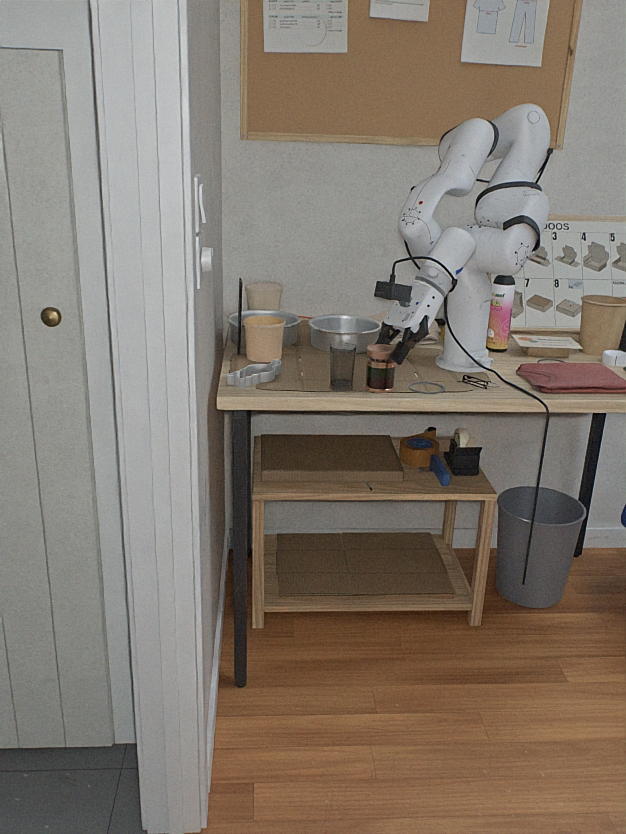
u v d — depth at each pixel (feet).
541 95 6.678
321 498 6.406
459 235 5.215
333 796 5.143
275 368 5.513
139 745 4.612
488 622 7.011
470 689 6.165
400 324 5.167
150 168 3.412
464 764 5.436
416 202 5.277
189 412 3.893
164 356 3.717
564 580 7.228
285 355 6.013
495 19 6.444
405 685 6.186
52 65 3.896
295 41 6.406
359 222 7.000
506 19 6.449
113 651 5.239
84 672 5.203
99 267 4.331
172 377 3.791
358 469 6.613
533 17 6.455
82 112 4.044
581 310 6.831
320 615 7.033
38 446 4.612
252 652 6.513
